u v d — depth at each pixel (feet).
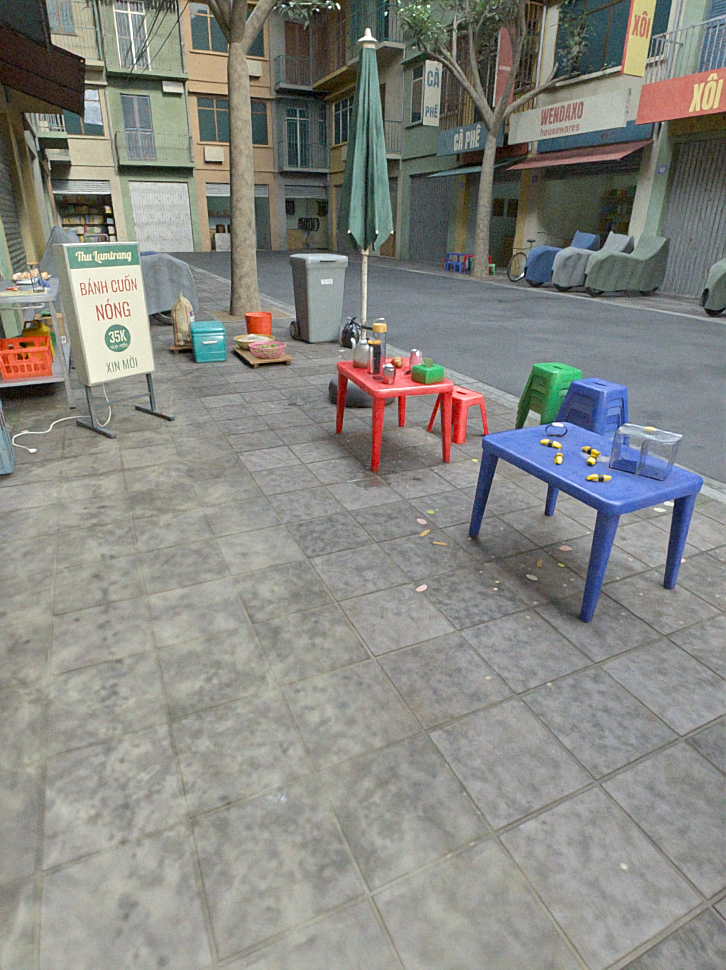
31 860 3.692
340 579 6.766
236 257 24.215
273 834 3.912
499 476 9.572
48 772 4.308
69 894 3.516
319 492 8.923
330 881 3.629
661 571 6.996
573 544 7.570
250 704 4.990
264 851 3.801
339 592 6.530
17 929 3.315
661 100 30.899
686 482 5.954
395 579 6.776
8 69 23.425
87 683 5.179
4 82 26.412
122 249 10.547
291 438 11.118
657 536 7.782
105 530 7.745
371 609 6.247
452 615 6.174
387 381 9.405
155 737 4.646
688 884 3.619
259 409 12.798
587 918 3.433
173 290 22.081
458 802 4.154
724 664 5.494
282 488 9.036
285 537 7.641
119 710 4.896
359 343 10.325
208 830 3.923
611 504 5.496
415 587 6.652
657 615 6.193
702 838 3.896
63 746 4.540
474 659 5.549
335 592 6.529
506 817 4.048
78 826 3.921
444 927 3.386
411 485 9.209
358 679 5.290
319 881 3.628
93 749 4.513
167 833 3.906
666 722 4.842
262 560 7.116
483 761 4.482
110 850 3.790
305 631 5.895
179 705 4.962
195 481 9.256
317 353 18.277
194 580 6.701
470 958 3.235
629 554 7.369
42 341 13.410
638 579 6.829
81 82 21.236
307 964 3.199
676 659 5.562
